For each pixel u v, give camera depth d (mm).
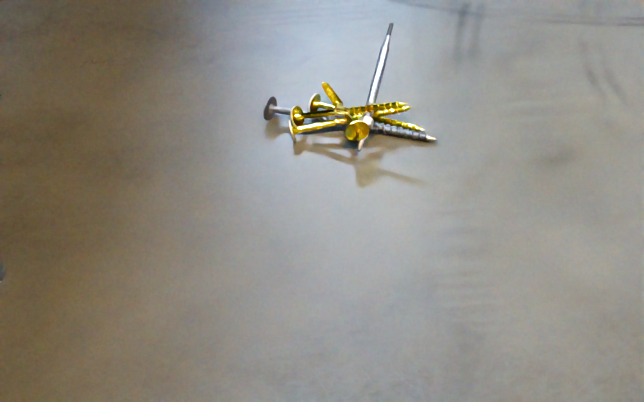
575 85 1019
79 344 794
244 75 1058
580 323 787
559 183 910
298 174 935
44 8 1178
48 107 1031
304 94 1028
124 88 1050
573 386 743
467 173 925
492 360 764
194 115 1010
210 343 789
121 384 763
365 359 770
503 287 819
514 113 989
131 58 1091
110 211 909
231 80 1052
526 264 837
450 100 1009
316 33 1112
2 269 850
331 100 988
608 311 795
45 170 956
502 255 846
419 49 1079
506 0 1145
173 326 804
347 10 1144
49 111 1026
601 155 936
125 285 840
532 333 782
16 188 939
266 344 785
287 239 872
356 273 838
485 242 858
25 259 868
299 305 814
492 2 1143
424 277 831
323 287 828
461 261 843
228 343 788
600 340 773
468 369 758
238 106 1018
